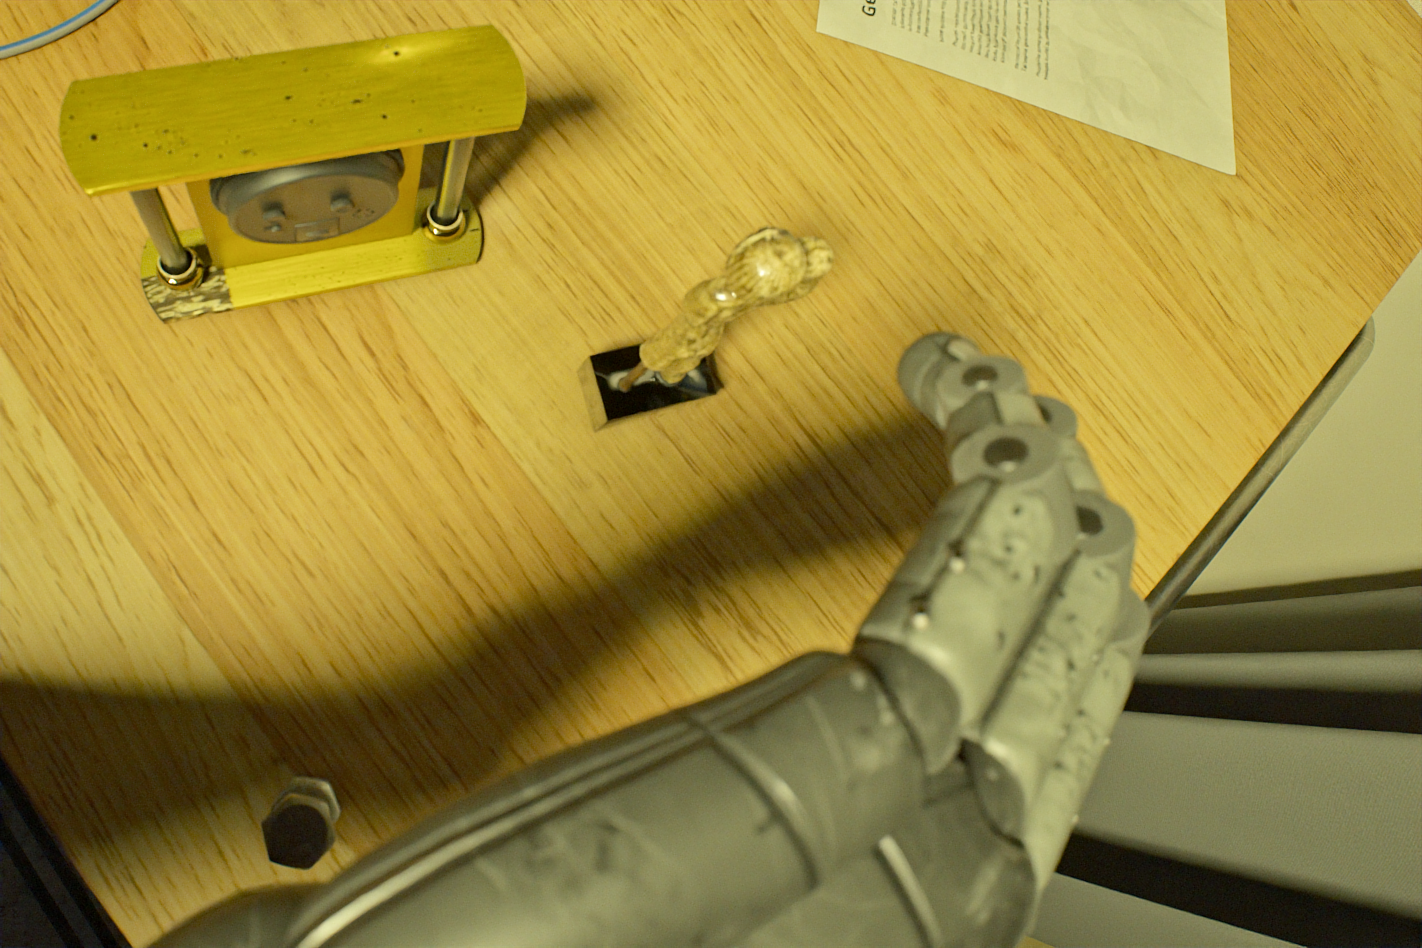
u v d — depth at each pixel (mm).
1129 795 759
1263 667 696
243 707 292
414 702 304
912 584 111
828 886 96
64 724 279
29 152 327
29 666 281
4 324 309
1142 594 373
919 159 410
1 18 339
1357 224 463
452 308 345
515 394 341
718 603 335
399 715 302
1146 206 433
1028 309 401
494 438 335
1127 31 463
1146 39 464
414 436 329
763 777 93
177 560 300
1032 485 120
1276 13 496
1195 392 408
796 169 395
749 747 95
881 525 357
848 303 382
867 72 418
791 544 347
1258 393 416
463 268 351
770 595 340
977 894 101
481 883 88
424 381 335
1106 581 132
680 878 89
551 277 357
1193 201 441
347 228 296
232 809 283
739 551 342
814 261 242
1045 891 800
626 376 323
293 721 294
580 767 96
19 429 300
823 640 340
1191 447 399
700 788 92
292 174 256
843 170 400
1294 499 793
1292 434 517
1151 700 806
